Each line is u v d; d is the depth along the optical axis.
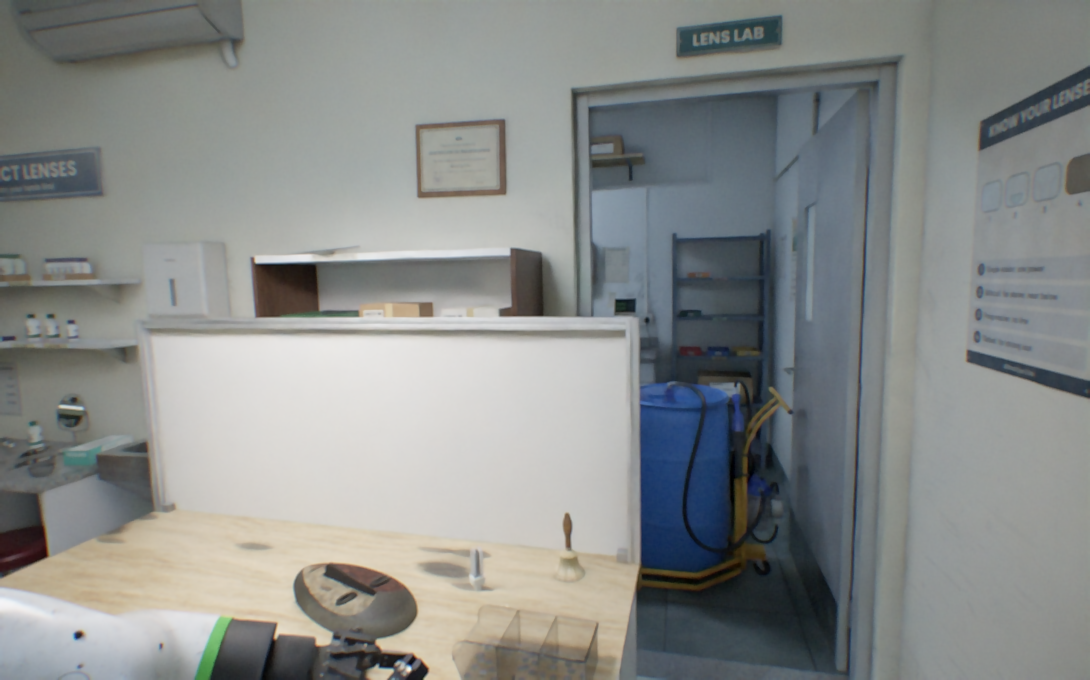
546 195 1.950
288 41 2.105
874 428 1.845
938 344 1.592
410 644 1.149
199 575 1.440
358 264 2.110
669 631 2.325
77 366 2.513
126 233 2.371
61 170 2.395
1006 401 1.261
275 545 1.596
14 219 2.500
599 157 4.289
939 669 1.579
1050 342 1.103
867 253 1.833
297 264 2.045
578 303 2.021
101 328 2.458
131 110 2.296
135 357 2.434
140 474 2.030
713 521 2.569
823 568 2.261
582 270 2.005
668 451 2.520
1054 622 1.097
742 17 1.749
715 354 4.242
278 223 2.201
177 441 1.832
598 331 1.436
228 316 2.278
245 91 2.169
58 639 0.492
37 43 2.185
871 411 1.842
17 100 2.422
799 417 2.720
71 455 2.225
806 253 2.626
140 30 2.080
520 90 1.930
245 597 1.335
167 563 1.506
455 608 1.272
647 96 1.889
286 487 1.741
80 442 2.549
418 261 2.042
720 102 4.329
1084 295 1.011
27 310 2.542
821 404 2.302
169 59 2.229
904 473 1.791
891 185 1.755
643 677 2.063
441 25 1.967
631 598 1.296
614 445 1.459
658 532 2.578
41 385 2.574
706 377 4.273
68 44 2.174
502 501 1.559
